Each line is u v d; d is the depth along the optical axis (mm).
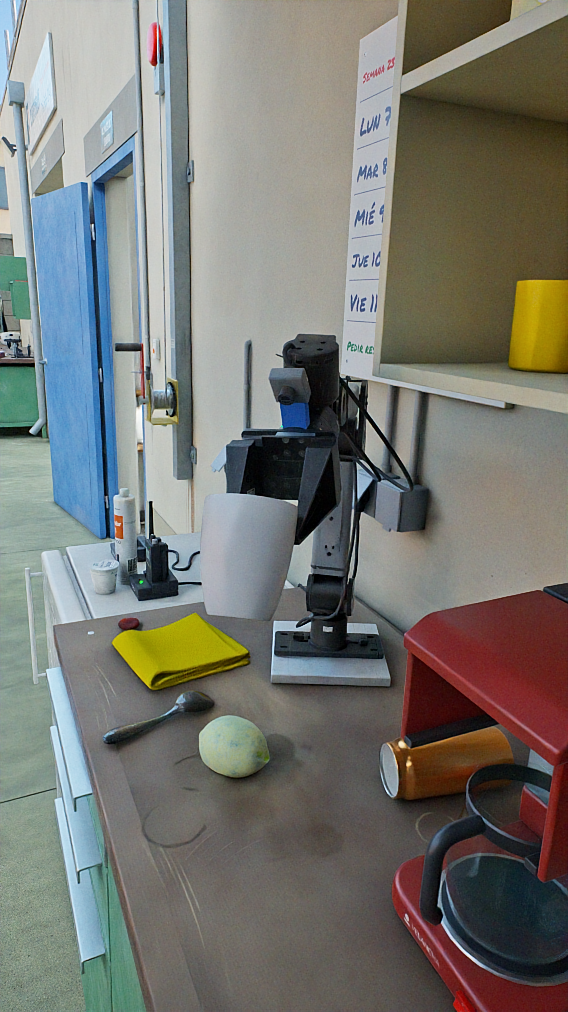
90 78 3581
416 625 641
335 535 1102
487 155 765
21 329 9537
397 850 784
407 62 698
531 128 779
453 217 768
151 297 2887
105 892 967
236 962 648
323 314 1520
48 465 6261
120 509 1570
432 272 776
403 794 834
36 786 2172
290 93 1571
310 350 709
